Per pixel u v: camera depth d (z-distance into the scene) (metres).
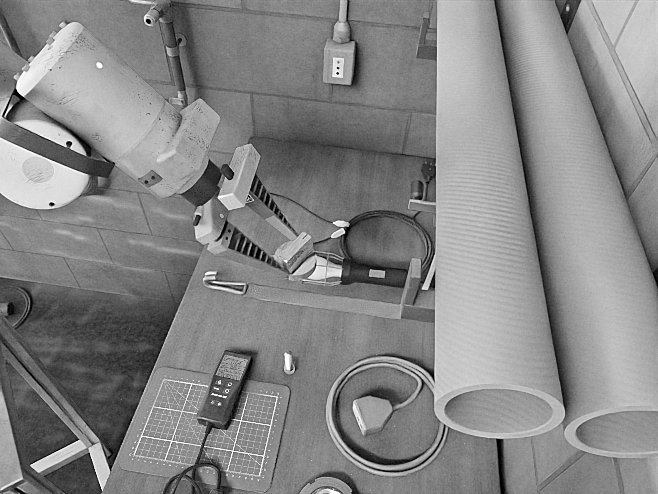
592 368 0.366
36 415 1.709
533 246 0.440
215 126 0.607
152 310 2.005
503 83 0.608
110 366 1.839
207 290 0.996
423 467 0.782
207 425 0.797
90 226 1.744
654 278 0.423
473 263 0.414
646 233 0.487
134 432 0.804
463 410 0.408
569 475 0.577
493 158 0.497
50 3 1.151
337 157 1.287
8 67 0.586
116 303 2.020
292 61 1.171
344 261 0.984
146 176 0.586
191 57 1.201
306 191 1.198
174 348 0.909
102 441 1.551
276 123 1.308
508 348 0.355
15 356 1.113
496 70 0.618
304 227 1.120
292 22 1.102
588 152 0.510
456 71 0.626
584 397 0.360
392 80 1.171
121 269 1.914
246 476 0.767
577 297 0.408
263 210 0.734
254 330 0.940
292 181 1.219
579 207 0.462
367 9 1.058
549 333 0.384
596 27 0.673
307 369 0.891
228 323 0.948
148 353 1.879
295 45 1.141
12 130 0.508
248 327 0.944
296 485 0.763
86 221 1.727
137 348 1.891
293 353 0.911
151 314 1.993
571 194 0.476
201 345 0.915
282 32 1.123
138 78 0.558
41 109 0.530
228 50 1.174
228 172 0.606
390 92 1.195
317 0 1.059
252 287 1.003
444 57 0.678
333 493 0.751
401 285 0.989
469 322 0.380
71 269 1.964
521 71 0.654
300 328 0.947
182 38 1.165
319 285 1.015
